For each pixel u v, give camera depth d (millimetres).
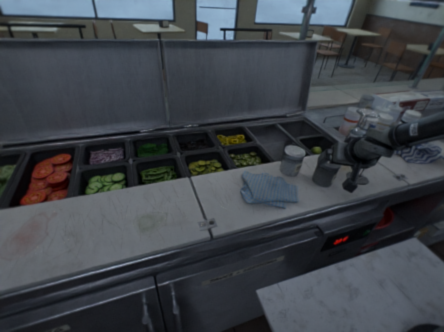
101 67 902
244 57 1072
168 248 583
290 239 829
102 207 665
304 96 1261
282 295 535
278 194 724
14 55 803
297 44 1131
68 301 628
